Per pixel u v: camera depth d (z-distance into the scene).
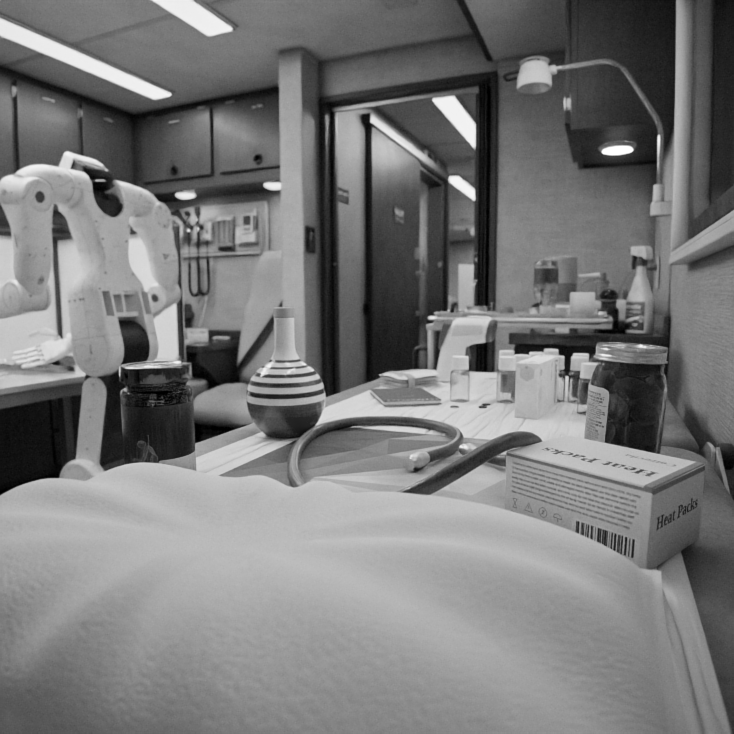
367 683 0.167
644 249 1.662
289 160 2.695
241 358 3.381
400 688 0.164
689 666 0.271
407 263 4.012
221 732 0.164
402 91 2.633
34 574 0.226
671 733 0.208
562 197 2.378
